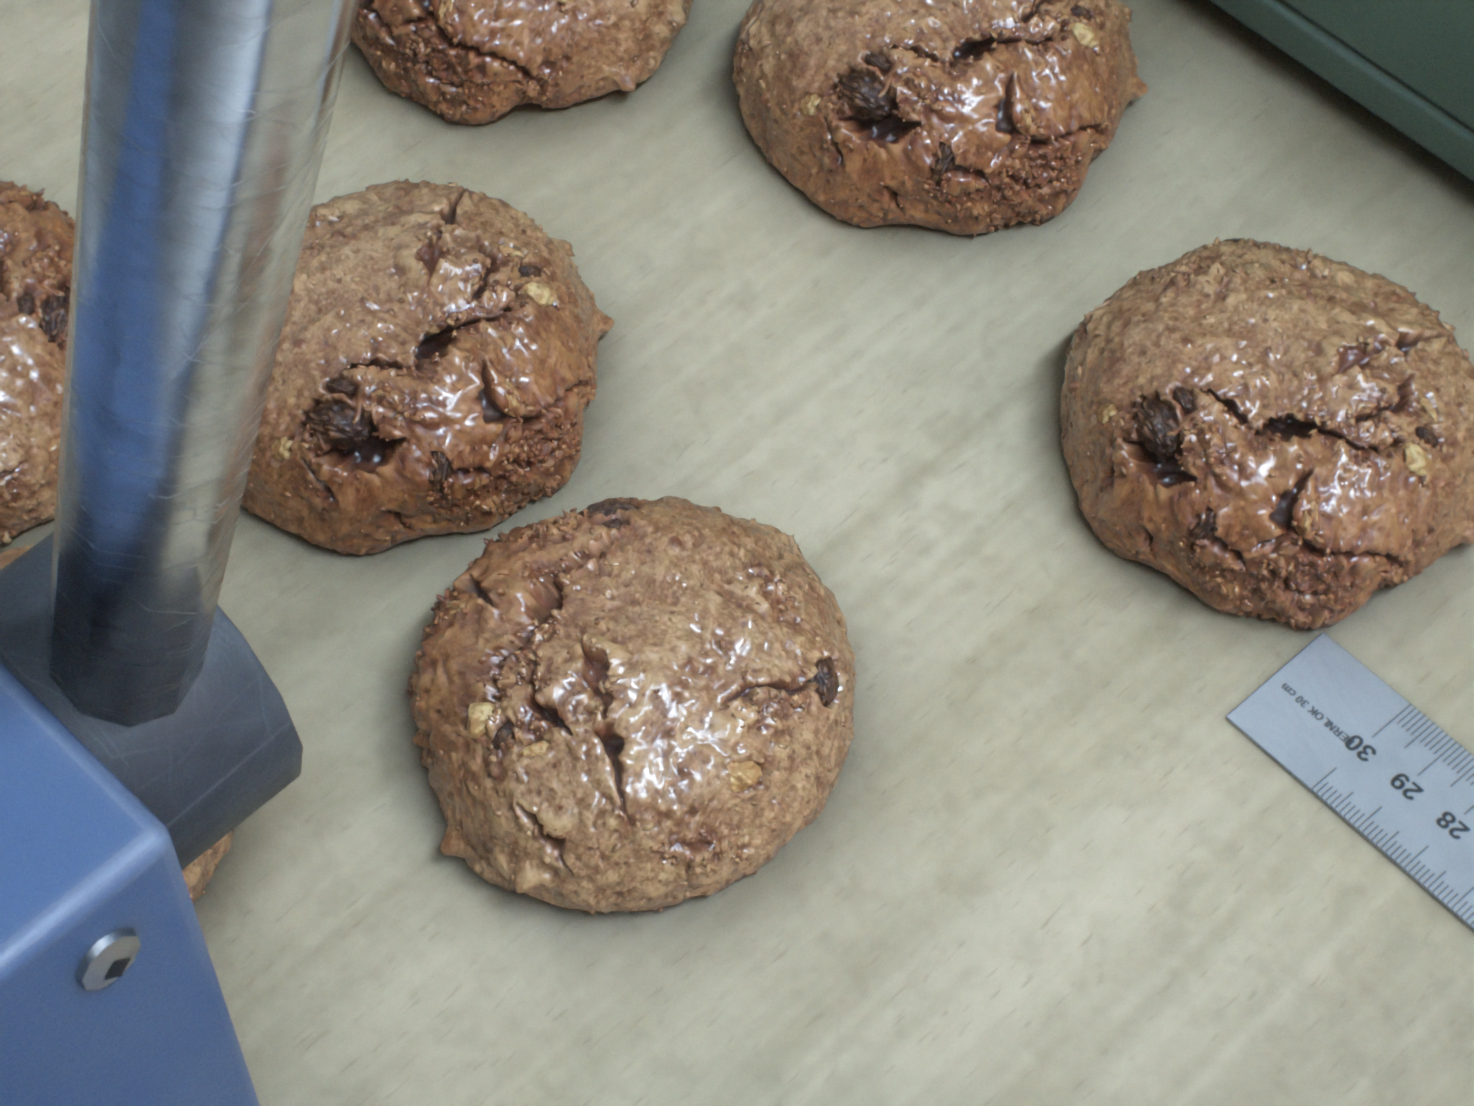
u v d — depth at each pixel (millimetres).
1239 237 570
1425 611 524
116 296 235
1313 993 484
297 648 520
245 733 352
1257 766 507
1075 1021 481
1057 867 496
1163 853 498
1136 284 534
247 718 352
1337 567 509
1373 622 522
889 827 501
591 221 572
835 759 494
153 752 346
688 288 563
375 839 500
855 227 571
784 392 550
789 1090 475
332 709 514
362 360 516
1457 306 560
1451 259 566
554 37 572
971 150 553
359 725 512
